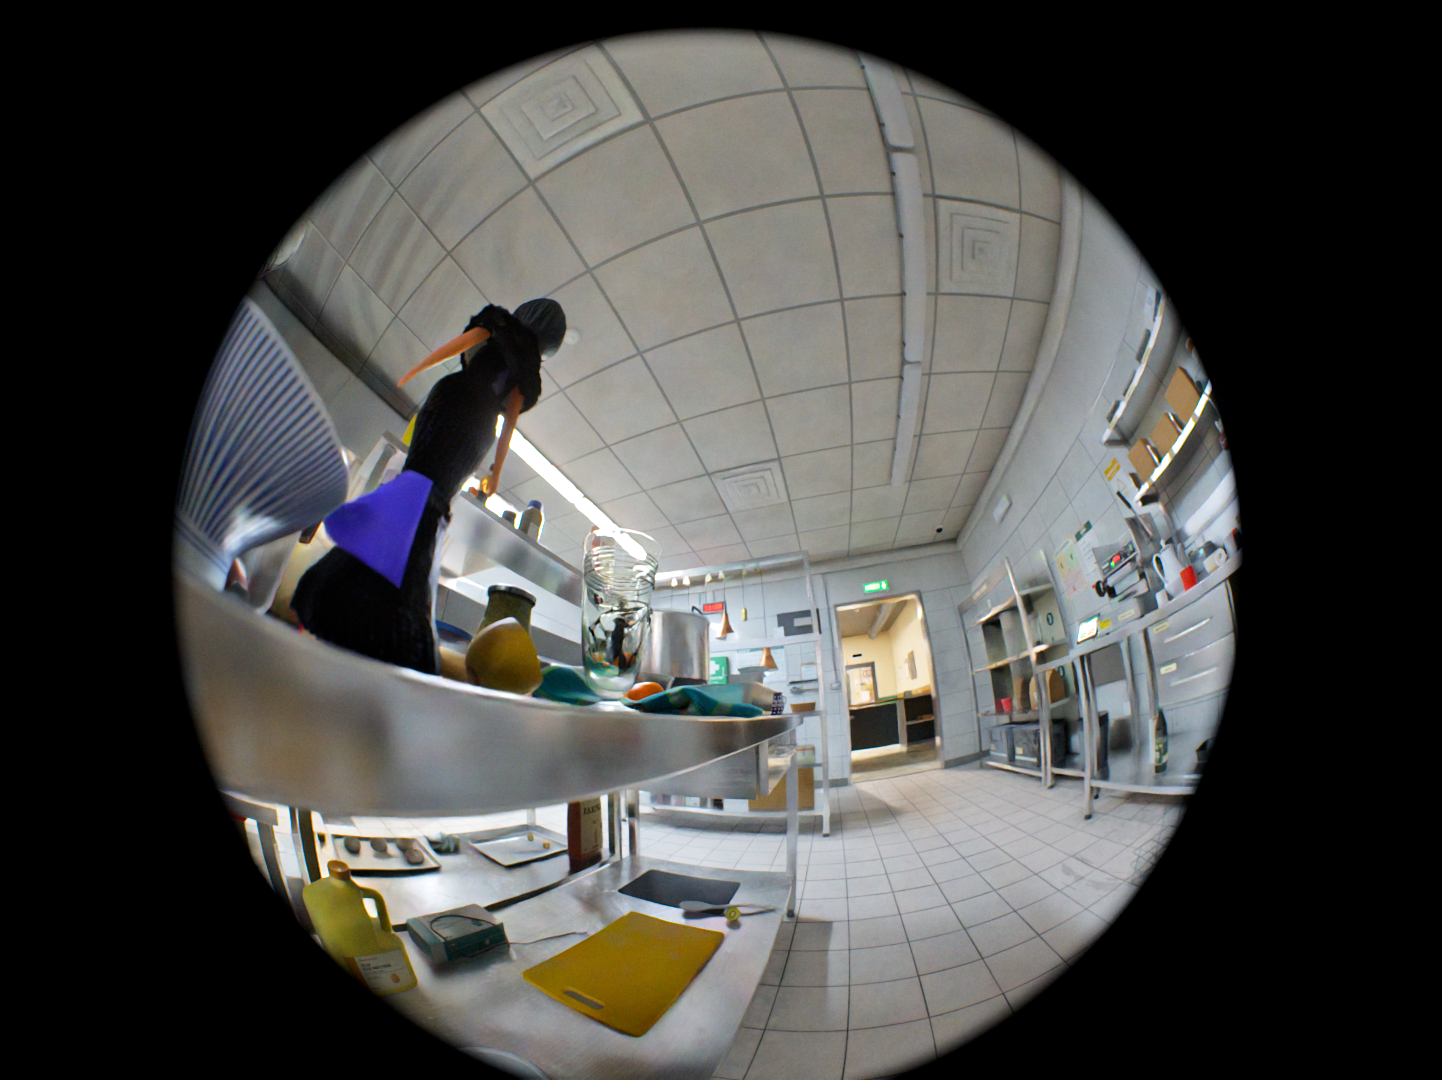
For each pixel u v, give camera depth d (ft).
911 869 3.092
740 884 2.767
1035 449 5.316
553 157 1.842
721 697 2.002
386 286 2.695
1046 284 2.451
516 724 0.286
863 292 4.103
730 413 6.976
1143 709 1.947
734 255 3.764
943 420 6.496
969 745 8.510
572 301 4.320
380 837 1.719
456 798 0.192
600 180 2.404
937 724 9.414
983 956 0.791
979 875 2.166
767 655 8.368
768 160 2.199
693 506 10.198
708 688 2.044
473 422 0.444
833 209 2.814
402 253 2.297
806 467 8.551
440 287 3.276
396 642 0.253
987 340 4.223
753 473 8.749
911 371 5.177
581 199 2.643
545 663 12.436
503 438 0.601
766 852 4.967
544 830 4.138
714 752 0.807
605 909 2.077
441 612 2.313
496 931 1.179
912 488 9.057
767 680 12.391
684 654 3.588
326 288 1.826
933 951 1.218
